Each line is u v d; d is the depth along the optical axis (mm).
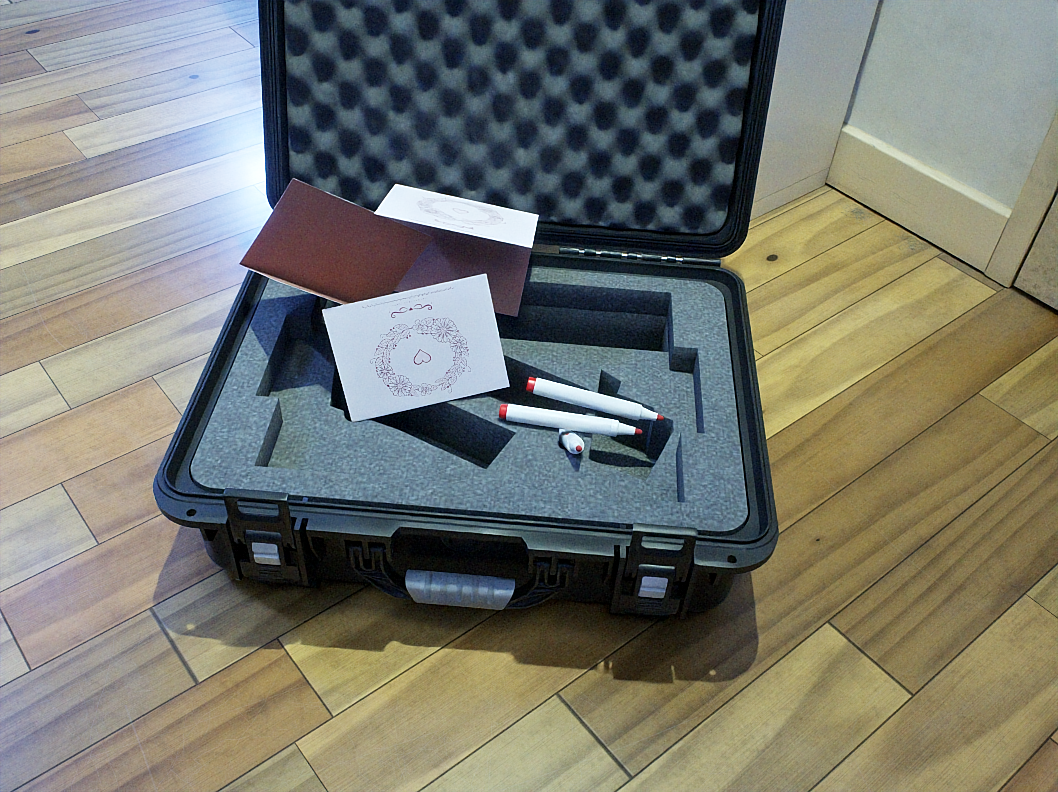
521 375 998
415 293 904
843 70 1283
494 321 922
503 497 820
